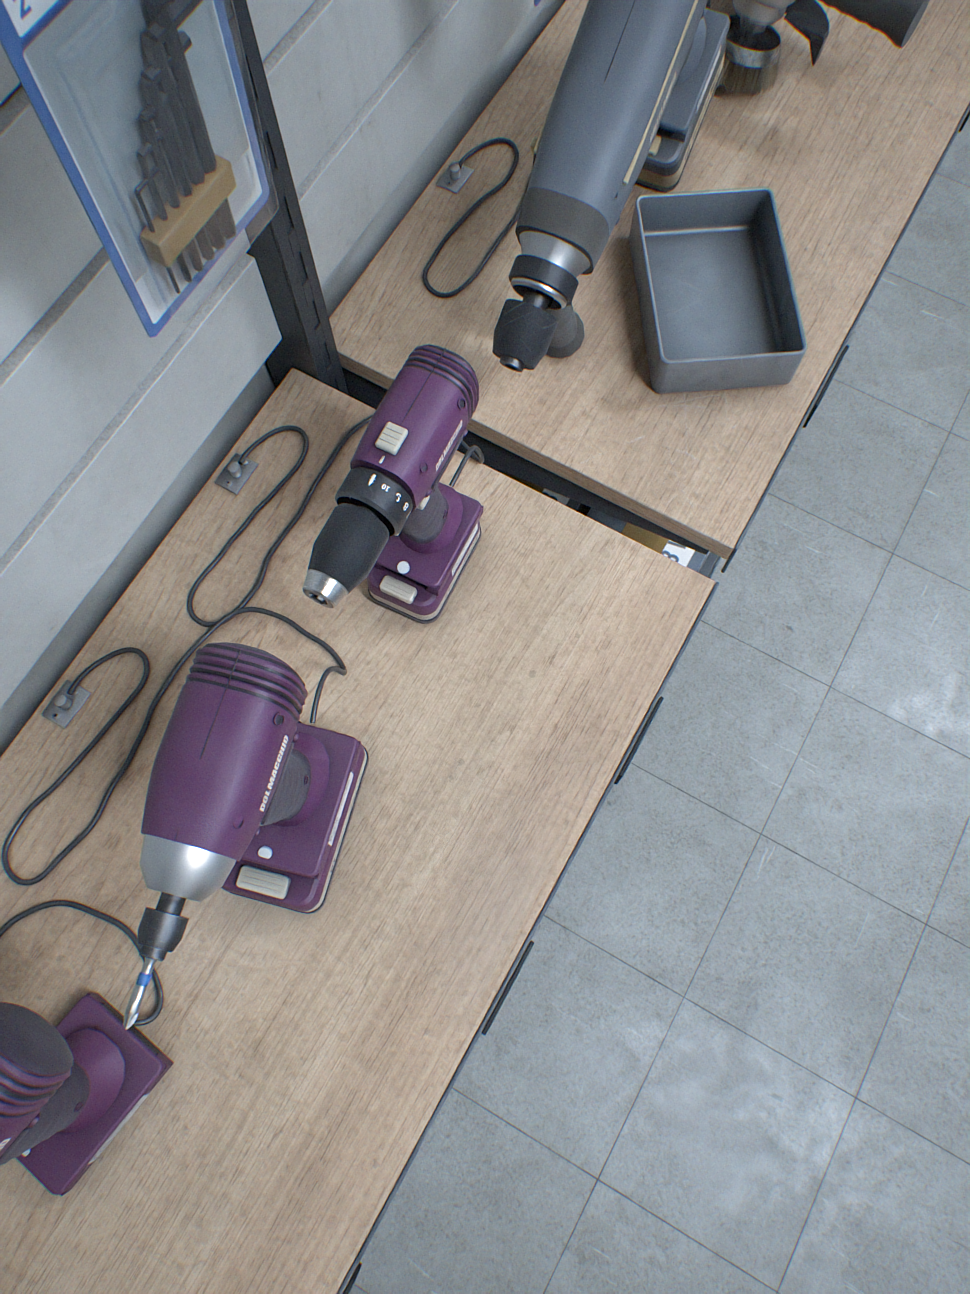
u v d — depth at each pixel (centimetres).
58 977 62.6
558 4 99.5
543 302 65.0
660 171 80.2
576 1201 137.6
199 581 71.5
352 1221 58.0
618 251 81.9
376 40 66.9
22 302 49.7
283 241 63.6
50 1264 57.2
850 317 79.7
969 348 185.6
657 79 60.8
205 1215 58.1
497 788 66.7
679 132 77.0
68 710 68.4
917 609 167.7
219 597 71.4
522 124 86.6
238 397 80.0
